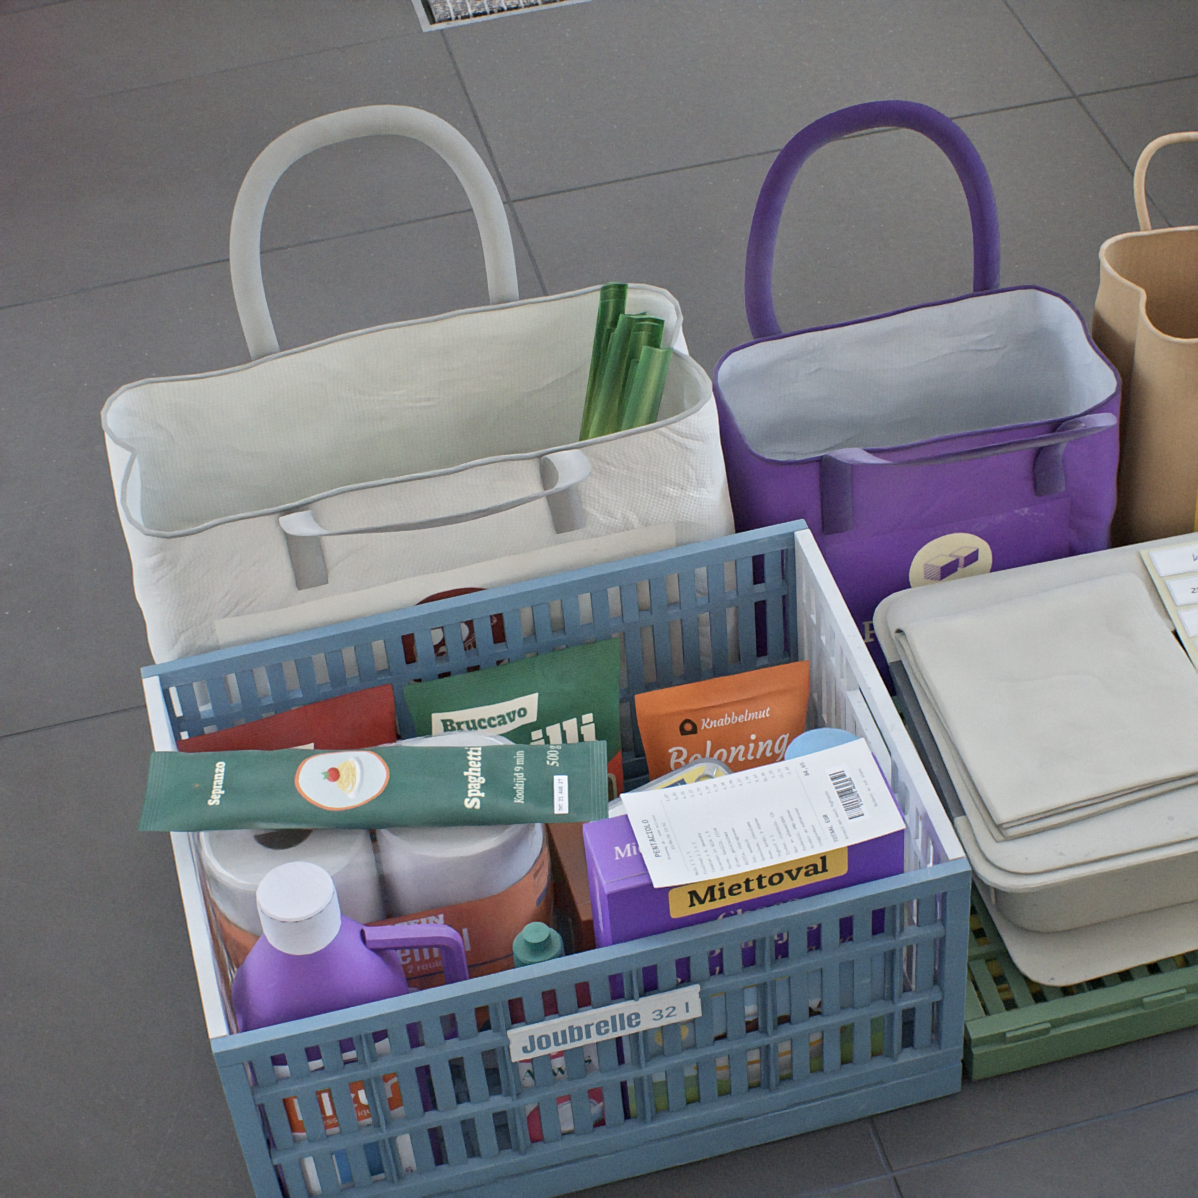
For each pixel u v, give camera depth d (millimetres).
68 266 2589
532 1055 1639
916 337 2042
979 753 1785
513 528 1839
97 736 2100
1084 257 2479
